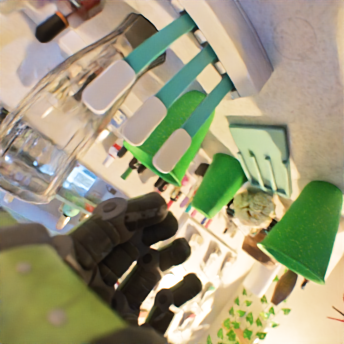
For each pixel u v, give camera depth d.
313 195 0.163
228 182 0.264
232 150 0.249
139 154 0.211
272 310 0.777
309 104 0.110
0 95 0.233
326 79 0.085
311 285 0.913
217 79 0.111
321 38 0.066
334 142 0.120
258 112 0.154
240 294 1.162
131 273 0.078
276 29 0.079
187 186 0.510
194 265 0.733
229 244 0.901
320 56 0.075
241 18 0.079
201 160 0.369
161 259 0.081
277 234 0.163
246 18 0.081
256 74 0.096
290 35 0.077
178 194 0.521
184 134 0.098
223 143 0.249
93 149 0.383
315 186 0.169
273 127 0.152
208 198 0.265
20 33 0.216
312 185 0.173
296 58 0.088
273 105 0.135
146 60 0.076
